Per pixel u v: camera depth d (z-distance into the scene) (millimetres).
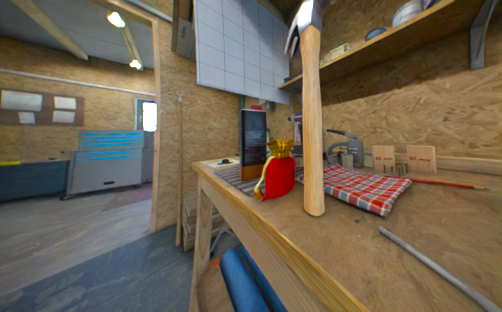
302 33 200
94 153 2271
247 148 331
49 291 889
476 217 182
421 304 92
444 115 473
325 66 624
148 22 1308
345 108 730
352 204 211
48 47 2761
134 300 765
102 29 2327
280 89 964
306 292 154
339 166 411
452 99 462
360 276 107
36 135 2644
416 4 455
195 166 587
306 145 192
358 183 278
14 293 918
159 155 1270
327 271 110
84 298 817
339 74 708
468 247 136
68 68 2847
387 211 186
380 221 170
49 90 2727
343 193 219
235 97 1787
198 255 608
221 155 1637
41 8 2077
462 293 100
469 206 208
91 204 1943
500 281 110
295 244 137
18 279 1001
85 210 1791
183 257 969
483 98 422
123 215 1583
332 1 175
